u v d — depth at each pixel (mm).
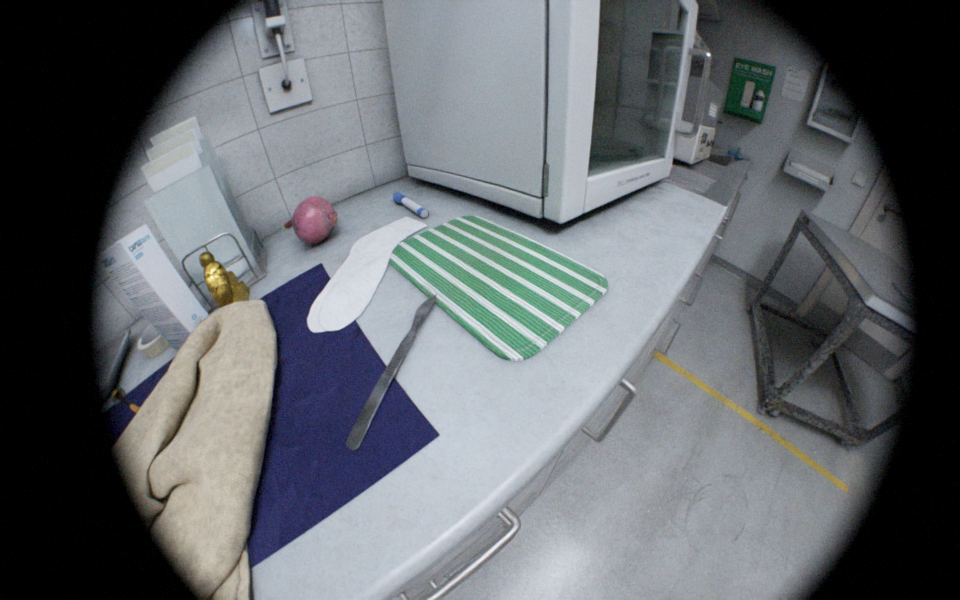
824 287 1205
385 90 425
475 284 261
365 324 233
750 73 943
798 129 921
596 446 990
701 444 934
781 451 826
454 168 396
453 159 386
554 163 268
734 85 1066
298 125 353
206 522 86
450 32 239
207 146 222
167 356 201
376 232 356
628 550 693
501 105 267
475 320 227
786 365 1154
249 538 98
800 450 801
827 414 885
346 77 358
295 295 269
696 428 990
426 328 228
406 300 254
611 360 199
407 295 260
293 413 166
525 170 302
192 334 166
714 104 624
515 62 219
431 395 183
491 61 235
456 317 230
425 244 321
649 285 262
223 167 293
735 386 1110
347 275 283
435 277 272
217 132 255
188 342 157
